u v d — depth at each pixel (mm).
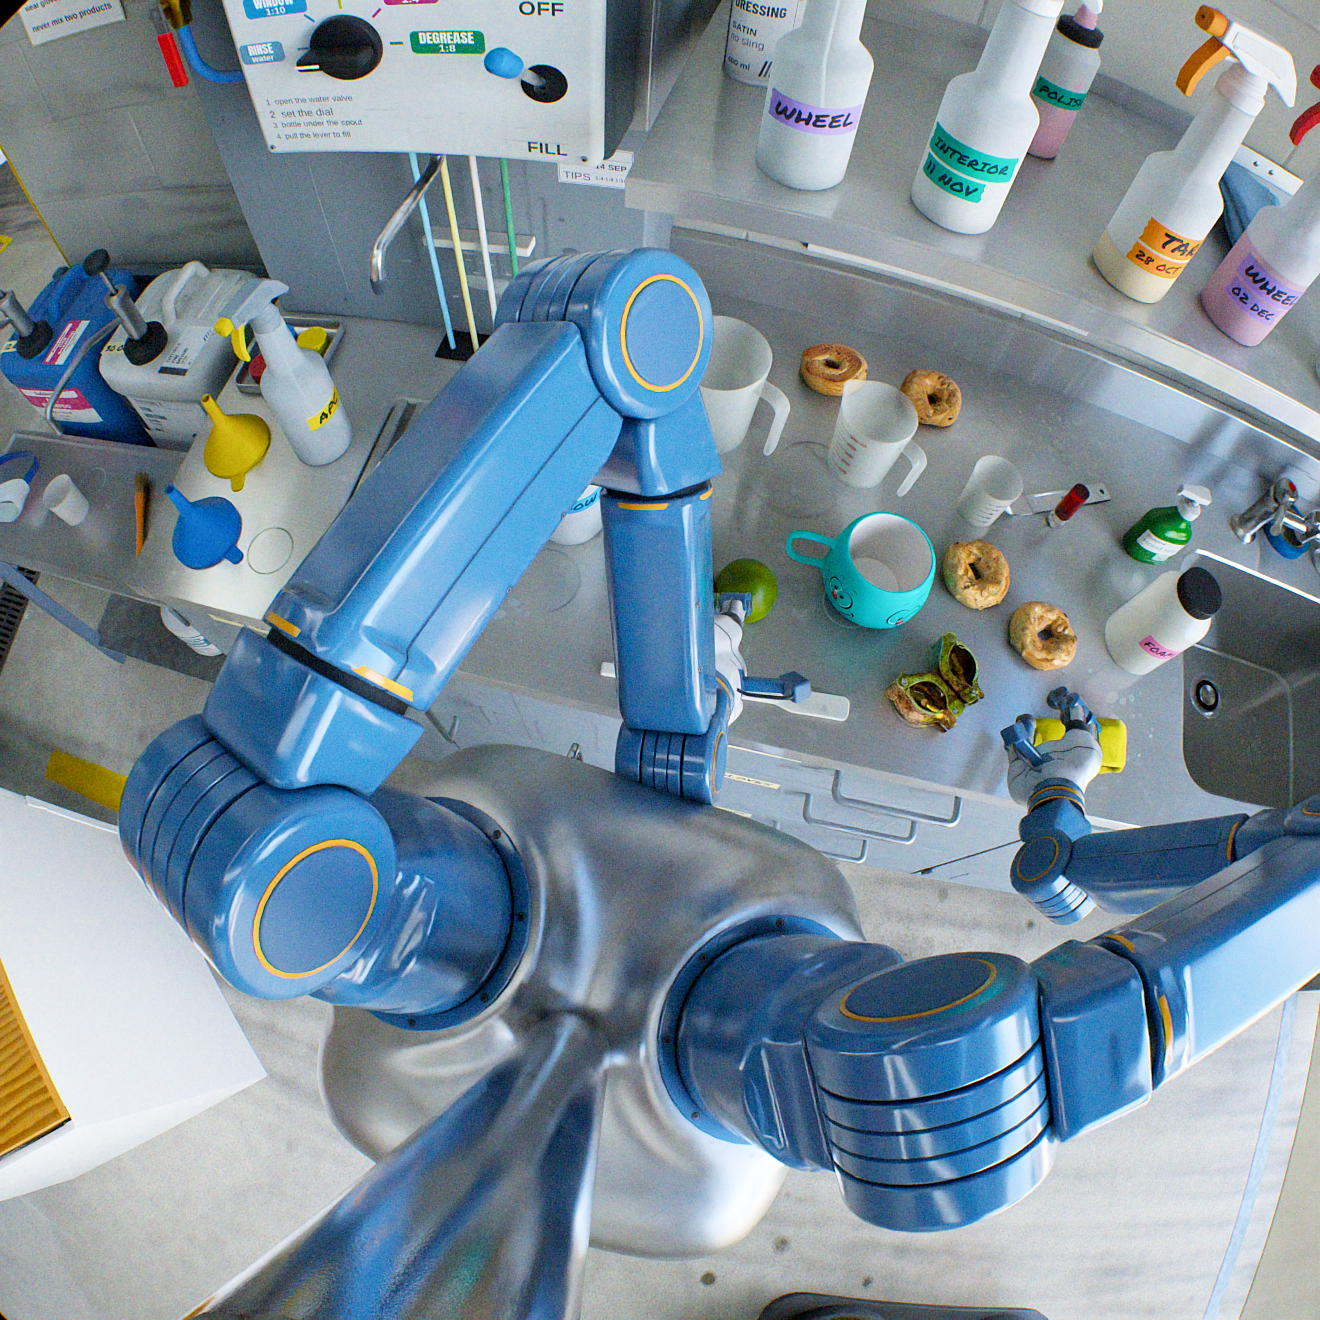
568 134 607
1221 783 1190
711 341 443
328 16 484
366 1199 102
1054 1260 1450
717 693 644
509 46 519
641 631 529
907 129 568
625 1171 455
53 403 862
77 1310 1177
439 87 565
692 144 535
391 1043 469
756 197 516
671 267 401
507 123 602
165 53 530
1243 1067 1619
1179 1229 1465
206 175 1000
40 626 1797
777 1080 382
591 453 411
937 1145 291
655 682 545
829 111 448
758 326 1102
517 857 498
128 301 934
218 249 1178
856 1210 317
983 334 1055
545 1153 158
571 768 569
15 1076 778
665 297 401
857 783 1034
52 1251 1232
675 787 579
